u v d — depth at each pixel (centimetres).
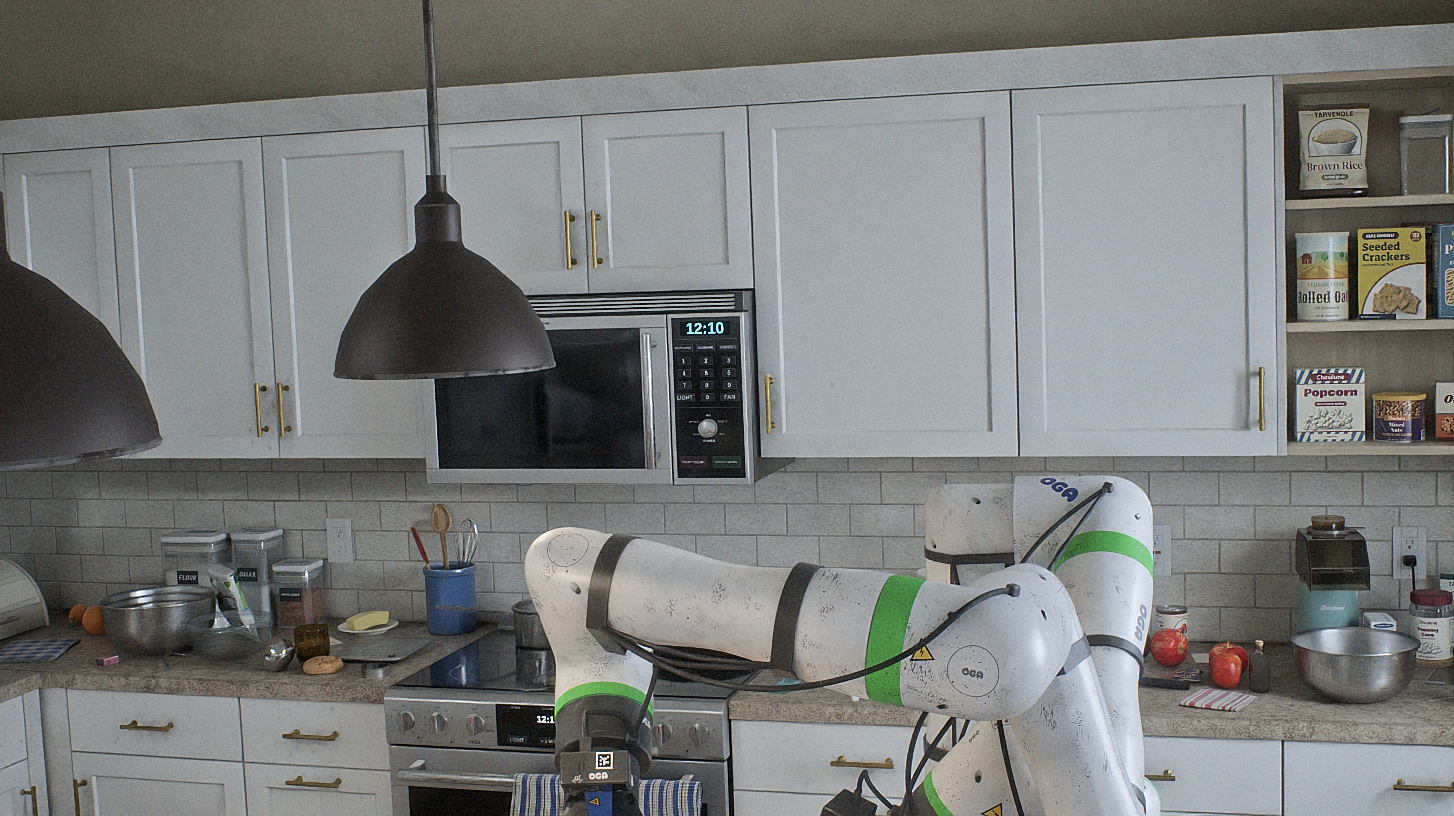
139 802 399.5
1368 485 376.3
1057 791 179.4
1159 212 353.0
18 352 120.6
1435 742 317.3
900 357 370.8
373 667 389.9
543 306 383.0
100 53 454.6
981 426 367.4
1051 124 357.3
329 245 405.8
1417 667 358.4
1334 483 378.2
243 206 411.1
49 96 460.2
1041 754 179.6
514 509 433.1
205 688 389.5
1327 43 336.1
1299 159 373.7
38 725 401.9
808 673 168.2
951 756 195.0
